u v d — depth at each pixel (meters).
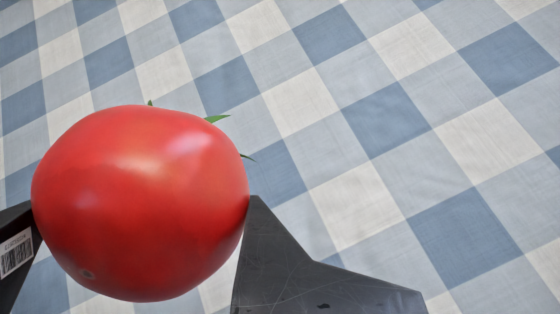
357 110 0.274
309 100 0.287
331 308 0.080
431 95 0.265
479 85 0.259
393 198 0.243
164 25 0.360
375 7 0.307
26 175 0.327
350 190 0.252
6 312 0.113
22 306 0.277
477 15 0.281
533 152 0.233
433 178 0.241
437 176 0.241
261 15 0.334
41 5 0.422
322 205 0.252
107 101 0.338
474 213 0.227
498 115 0.247
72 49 0.379
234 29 0.336
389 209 0.240
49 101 0.357
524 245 0.214
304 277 0.088
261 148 0.281
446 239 0.225
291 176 0.266
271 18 0.330
